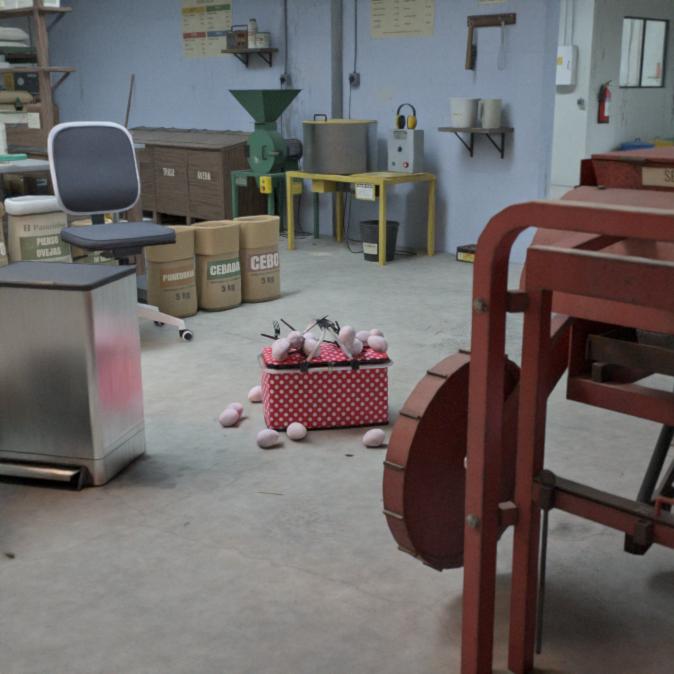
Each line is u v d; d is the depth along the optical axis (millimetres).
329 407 3424
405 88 7077
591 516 1804
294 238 7781
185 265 5055
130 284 3050
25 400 2947
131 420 3116
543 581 1897
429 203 6862
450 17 6676
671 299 1609
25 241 4727
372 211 7544
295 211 8181
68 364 2875
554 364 2350
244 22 8197
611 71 11572
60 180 4548
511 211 1699
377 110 7312
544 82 6261
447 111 6844
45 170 5483
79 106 10318
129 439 3111
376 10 7129
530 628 1986
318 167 6865
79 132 4618
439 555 2281
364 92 7372
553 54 6276
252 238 5362
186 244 5029
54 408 2927
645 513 1717
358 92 7416
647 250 1933
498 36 6429
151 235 4408
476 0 6500
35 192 6777
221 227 5152
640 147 11605
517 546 1945
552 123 6410
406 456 2085
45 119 5370
